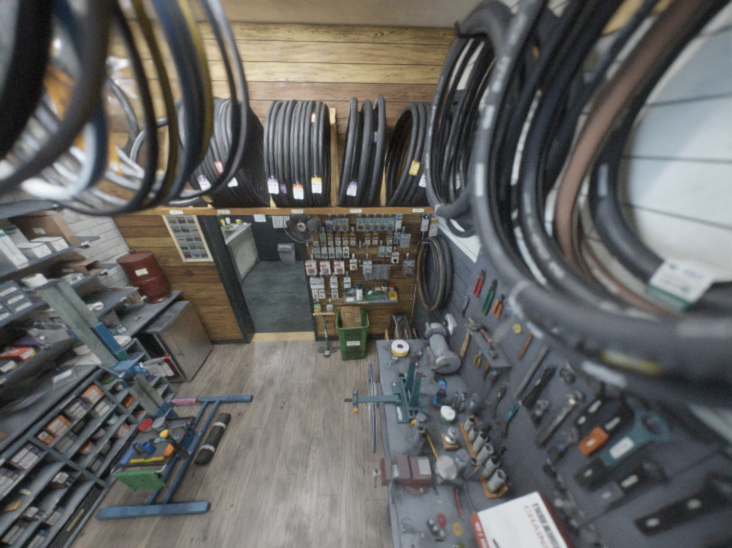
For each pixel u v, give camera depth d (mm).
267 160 1347
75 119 225
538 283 437
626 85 460
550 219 874
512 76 509
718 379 258
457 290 1683
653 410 566
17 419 1346
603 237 592
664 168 552
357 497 1737
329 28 1554
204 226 2206
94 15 196
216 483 1804
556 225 617
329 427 2163
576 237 619
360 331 2547
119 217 2140
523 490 1020
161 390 2264
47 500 1448
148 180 478
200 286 2577
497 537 882
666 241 550
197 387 2509
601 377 352
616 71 515
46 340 1271
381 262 2528
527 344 961
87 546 1520
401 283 2686
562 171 820
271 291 4134
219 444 2037
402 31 1579
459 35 785
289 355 2892
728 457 457
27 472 1326
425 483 1092
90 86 217
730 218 456
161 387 2292
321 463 1920
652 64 445
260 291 4132
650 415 545
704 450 484
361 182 1441
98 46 205
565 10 400
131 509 1628
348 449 2008
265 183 1940
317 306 2668
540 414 892
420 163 1389
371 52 1626
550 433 851
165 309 2409
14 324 1456
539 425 923
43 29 172
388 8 1358
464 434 1291
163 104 430
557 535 770
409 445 1253
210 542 1538
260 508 1682
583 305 331
